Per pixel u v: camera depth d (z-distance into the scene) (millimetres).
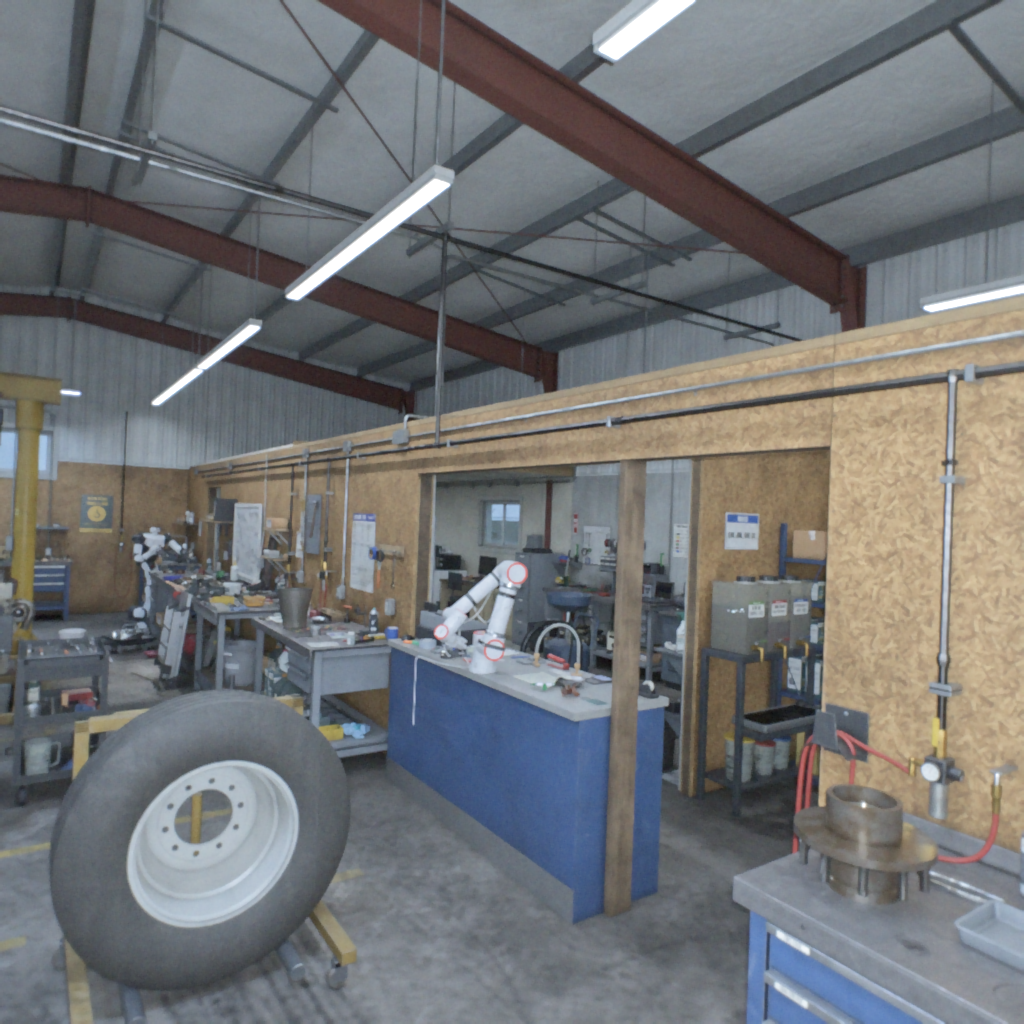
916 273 6283
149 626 9538
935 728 2012
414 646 4586
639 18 2290
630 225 6762
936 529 2110
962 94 4518
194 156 6552
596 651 8612
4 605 5709
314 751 2801
